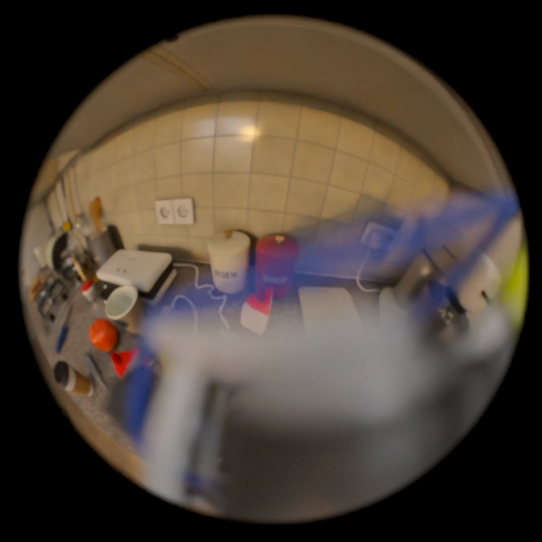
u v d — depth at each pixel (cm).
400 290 40.7
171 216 38.7
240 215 40.8
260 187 35.8
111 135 16.4
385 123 20.2
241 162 31.5
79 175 19.2
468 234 21.8
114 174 26.5
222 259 34.5
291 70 10.6
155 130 21.7
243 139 27.6
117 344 21.8
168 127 22.3
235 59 7.1
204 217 40.8
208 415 5.6
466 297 12.9
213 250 33.5
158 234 43.7
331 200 37.2
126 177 28.7
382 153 26.4
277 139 27.8
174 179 32.7
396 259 48.3
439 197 29.3
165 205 36.3
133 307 21.8
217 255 33.8
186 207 37.4
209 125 24.3
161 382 5.8
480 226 15.6
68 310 18.2
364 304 44.3
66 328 13.9
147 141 23.3
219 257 34.0
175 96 15.1
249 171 33.1
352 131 24.3
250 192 36.7
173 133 23.9
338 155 29.2
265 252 34.6
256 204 38.8
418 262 33.9
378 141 24.5
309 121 24.2
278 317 38.1
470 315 19.2
